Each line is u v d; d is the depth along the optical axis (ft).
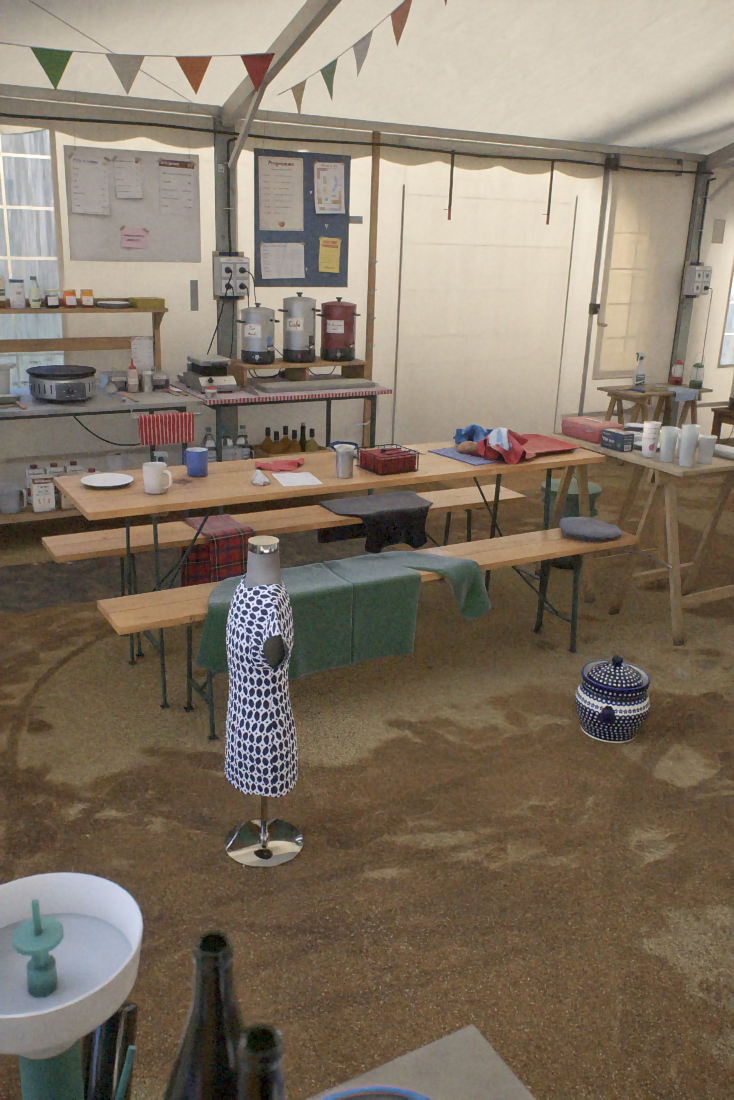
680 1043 6.675
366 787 9.636
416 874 8.348
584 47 17.128
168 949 7.383
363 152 19.634
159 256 18.119
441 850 8.687
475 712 11.237
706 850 8.817
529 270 22.543
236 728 8.001
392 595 11.041
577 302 23.554
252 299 19.356
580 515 14.632
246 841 8.679
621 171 22.979
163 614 9.809
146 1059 6.400
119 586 14.788
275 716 7.884
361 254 20.292
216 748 10.266
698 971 7.343
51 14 13.231
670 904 8.078
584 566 14.699
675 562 13.173
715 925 7.847
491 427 23.362
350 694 11.572
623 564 16.594
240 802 9.311
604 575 16.013
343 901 7.980
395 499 14.266
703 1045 6.665
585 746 10.563
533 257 22.488
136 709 11.037
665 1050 6.613
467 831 8.978
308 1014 6.814
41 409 15.315
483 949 7.494
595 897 8.133
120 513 9.962
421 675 12.137
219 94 17.423
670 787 9.821
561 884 8.283
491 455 12.589
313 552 16.678
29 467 16.660
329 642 10.777
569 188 22.429
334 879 8.248
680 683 12.160
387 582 10.944
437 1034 6.681
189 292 18.670
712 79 19.285
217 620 9.913
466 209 21.209
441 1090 3.107
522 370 23.315
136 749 10.192
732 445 26.863
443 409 22.488
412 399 21.980
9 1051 3.139
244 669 7.803
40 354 17.645
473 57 16.998
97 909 3.754
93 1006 3.204
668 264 24.679
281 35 15.277
